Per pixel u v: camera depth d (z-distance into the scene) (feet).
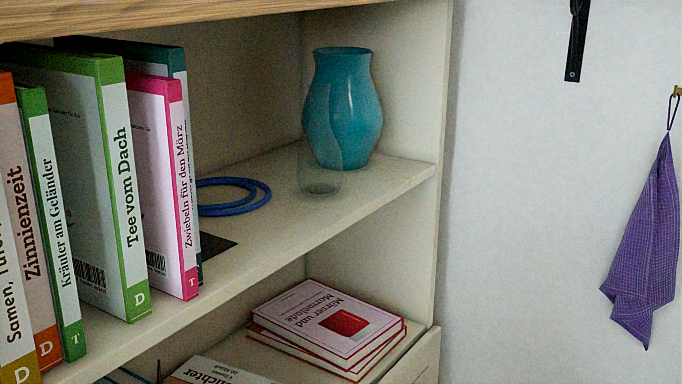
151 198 1.887
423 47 3.115
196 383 2.930
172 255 1.910
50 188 1.495
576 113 3.025
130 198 1.725
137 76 1.828
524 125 3.187
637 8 2.750
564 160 3.124
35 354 1.528
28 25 1.274
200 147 3.030
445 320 3.816
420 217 3.416
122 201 1.704
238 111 3.204
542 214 3.271
